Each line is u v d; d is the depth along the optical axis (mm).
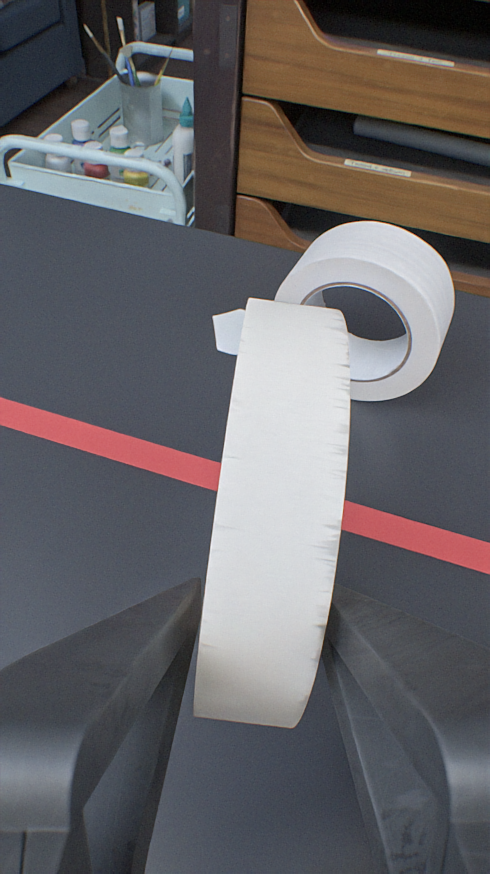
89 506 284
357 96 533
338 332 125
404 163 635
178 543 275
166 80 1028
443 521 295
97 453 306
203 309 392
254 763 217
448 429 337
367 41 559
